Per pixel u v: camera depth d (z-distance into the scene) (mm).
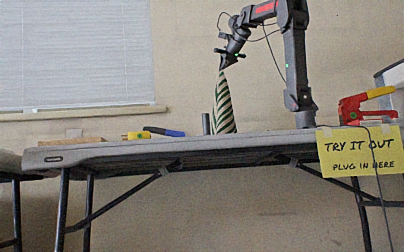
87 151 1026
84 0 1878
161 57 1792
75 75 1797
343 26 1877
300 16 1186
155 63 1784
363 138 1076
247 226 1653
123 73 1813
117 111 1701
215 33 1833
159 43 1806
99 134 1699
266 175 1704
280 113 1768
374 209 1701
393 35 1881
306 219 1674
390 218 1697
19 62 1790
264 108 1769
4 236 1592
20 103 1753
